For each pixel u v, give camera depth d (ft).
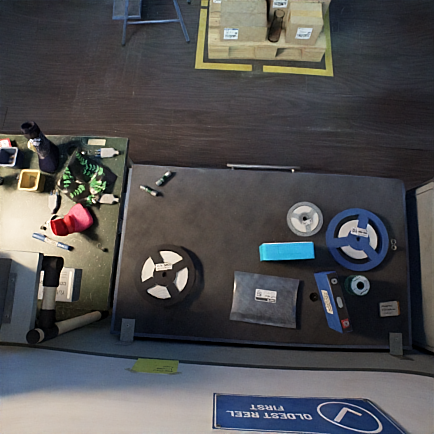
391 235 2.683
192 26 6.825
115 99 6.467
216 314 2.570
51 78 6.613
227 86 6.491
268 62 6.600
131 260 2.670
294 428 1.175
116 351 2.203
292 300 2.542
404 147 6.168
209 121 6.333
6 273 1.919
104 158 3.191
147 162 6.170
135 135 6.292
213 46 6.253
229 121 6.327
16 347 2.038
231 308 2.578
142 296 2.557
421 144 6.178
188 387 1.602
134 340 2.596
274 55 6.464
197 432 1.123
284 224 2.716
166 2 6.986
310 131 6.258
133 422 1.162
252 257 2.661
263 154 6.172
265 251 2.440
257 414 1.294
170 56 6.664
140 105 6.429
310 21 5.622
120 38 6.793
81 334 2.648
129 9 6.020
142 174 2.829
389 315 2.520
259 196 2.772
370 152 6.151
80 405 1.268
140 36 6.792
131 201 2.778
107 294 2.912
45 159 3.031
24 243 3.021
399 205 2.737
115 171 3.160
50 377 1.553
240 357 2.271
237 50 6.597
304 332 2.532
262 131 6.272
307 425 1.204
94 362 1.893
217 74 6.553
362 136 6.223
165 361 2.035
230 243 2.688
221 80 6.522
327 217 2.724
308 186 2.784
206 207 2.757
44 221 3.064
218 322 2.557
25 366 1.687
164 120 6.351
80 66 6.659
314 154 6.156
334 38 6.722
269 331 2.537
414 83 6.469
